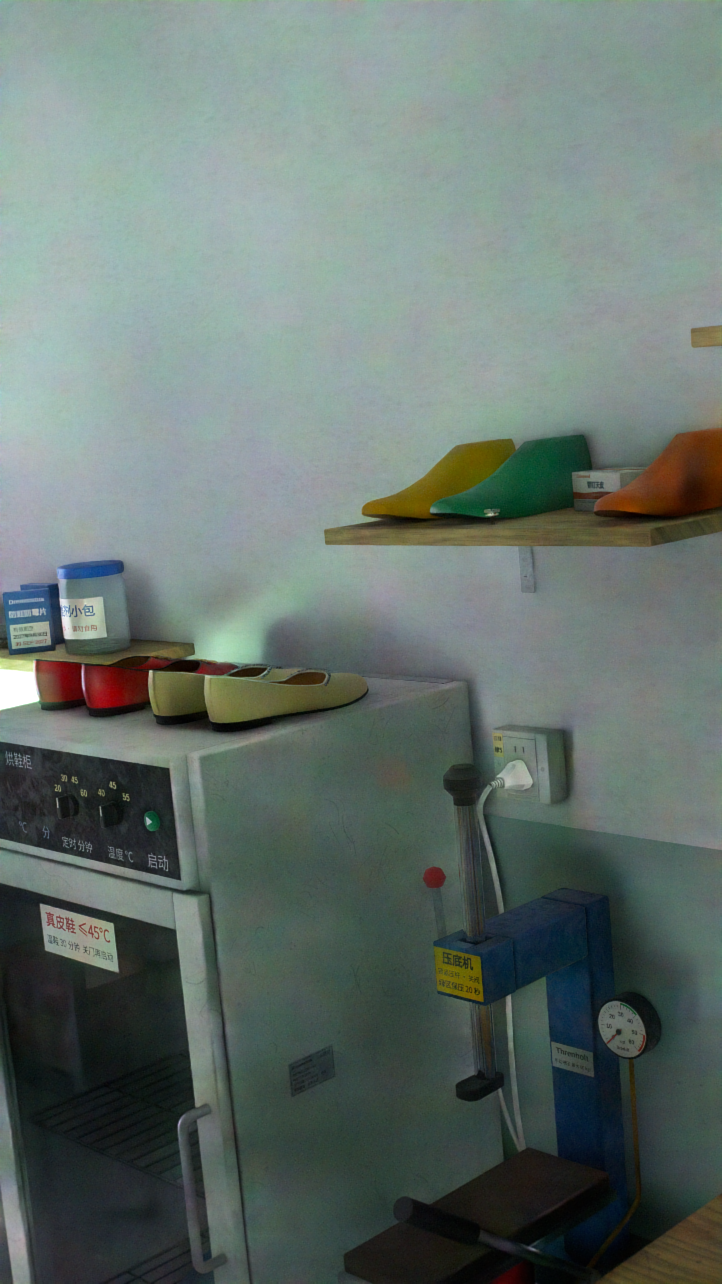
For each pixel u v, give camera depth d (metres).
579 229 1.900
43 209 2.611
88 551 2.674
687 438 1.703
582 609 1.987
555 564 2.005
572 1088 1.935
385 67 2.065
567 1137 1.953
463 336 2.048
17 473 2.780
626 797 1.987
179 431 2.463
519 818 2.113
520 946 1.795
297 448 2.290
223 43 2.262
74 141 2.528
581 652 1.999
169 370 2.457
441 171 2.029
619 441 1.909
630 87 1.820
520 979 1.798
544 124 1.910
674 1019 1.988
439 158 2.028
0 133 2.659
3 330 2.742
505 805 2.126
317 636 2.324
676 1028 1.988
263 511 2.361
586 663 1.996
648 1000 2.012
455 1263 1.719
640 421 1.884
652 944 1.993
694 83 1.764
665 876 1.963
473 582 2.103
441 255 2.051
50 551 2.749
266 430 2.329
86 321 2.579
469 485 1.907
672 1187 2.032
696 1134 1.993
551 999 1.935
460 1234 1.617
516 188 1.953
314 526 2.292
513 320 1.989
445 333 2.068
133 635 2.626
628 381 1.887
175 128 2.360
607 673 1.976
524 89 1.921
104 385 2.573
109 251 2.511
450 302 2.054
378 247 2.123
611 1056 1.921
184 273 2.397
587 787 2.026
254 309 2.306
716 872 1.910
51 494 2.721
